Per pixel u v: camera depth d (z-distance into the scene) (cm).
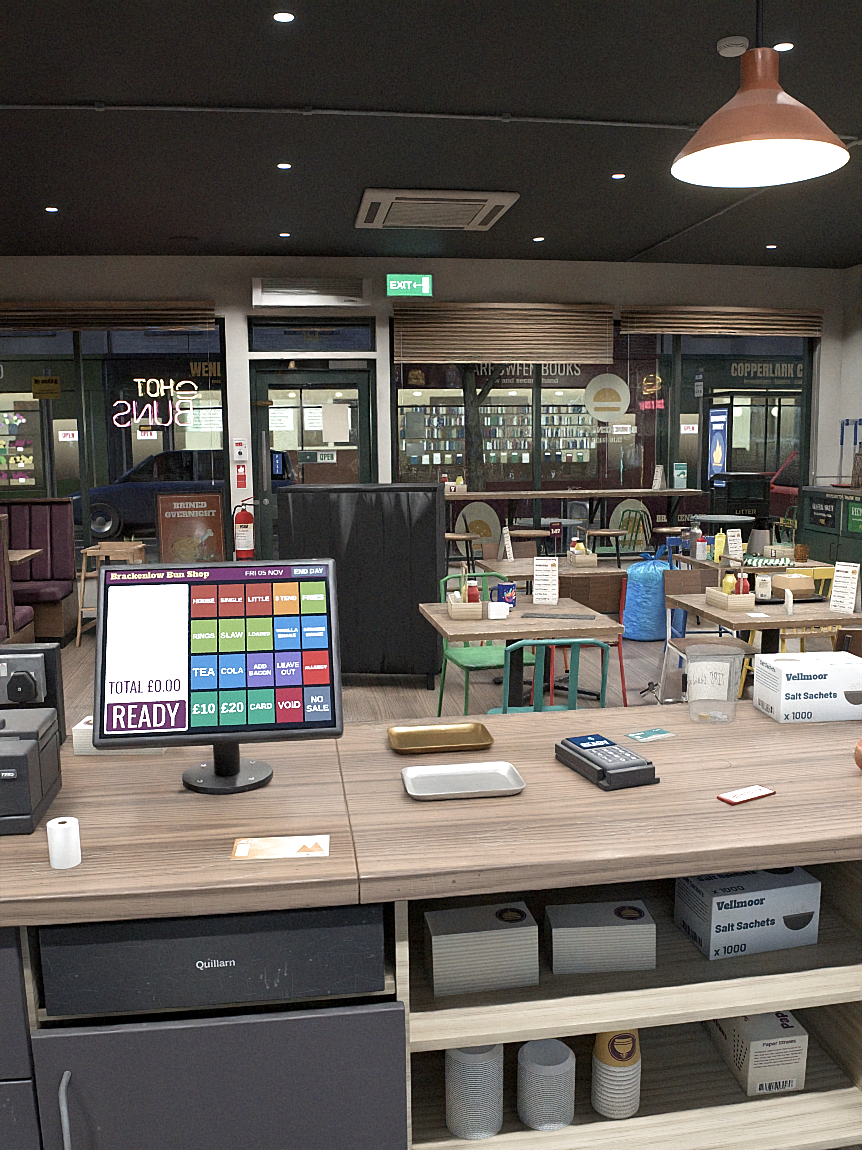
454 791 152.7
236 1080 127.3
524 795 151.4
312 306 730.1
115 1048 124.2
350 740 180.4
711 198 565.1
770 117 151.8
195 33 325.6
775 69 159.3
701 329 785.7
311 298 723.3
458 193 543.8
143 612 150.3
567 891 178.3
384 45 339.7
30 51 335.5
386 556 561.2
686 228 642.2
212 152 465.0
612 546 987.1
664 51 345.8
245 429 748.9
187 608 151.4
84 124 417.5
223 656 149.4
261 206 576.5
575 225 638.9
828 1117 151.6
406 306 747.8
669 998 142.8
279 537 567.2
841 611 396.1
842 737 177.5
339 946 126.8
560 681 575.2
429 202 557.1
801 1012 177.1
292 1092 128.7
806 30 325.2
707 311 784.4
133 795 152.7
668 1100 157.2
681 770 161.6
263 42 334.9
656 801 148.0
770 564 543.4
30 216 585.4
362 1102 130.4
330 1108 129.8
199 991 124.8
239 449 747.3
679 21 319.7
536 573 426.7
